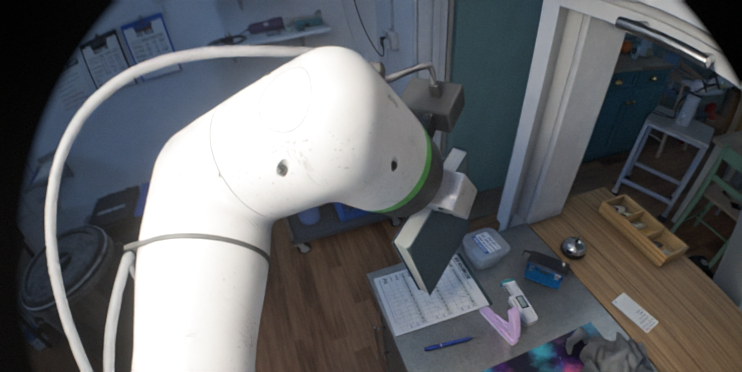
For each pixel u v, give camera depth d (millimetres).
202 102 1858
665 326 878
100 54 1427
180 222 226
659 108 2244
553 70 828
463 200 401
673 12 380
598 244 1096
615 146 2904
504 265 1050
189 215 229
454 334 896
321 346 1868
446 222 565
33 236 1892
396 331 903
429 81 376
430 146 309
